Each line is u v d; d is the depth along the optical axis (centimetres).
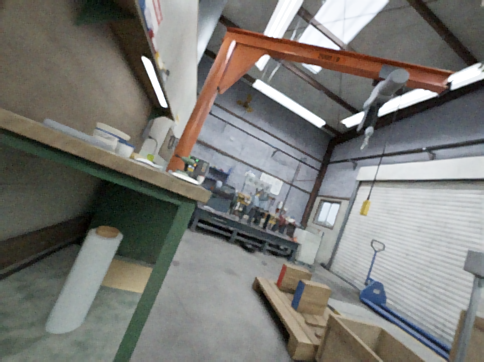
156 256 136.9
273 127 640.7
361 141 581.4
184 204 60.0
